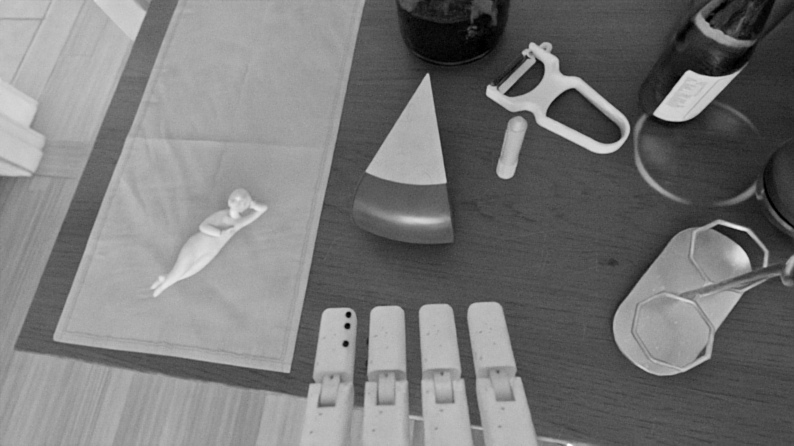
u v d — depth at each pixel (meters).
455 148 0.397
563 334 0.333
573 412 0.315
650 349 0.318
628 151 0.375
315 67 0.448
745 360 0.311
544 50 0.405
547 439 0.312
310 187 0.403
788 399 0.300
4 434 1.161
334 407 0.141
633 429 0.307
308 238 0.387
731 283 0.265
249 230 0.397
